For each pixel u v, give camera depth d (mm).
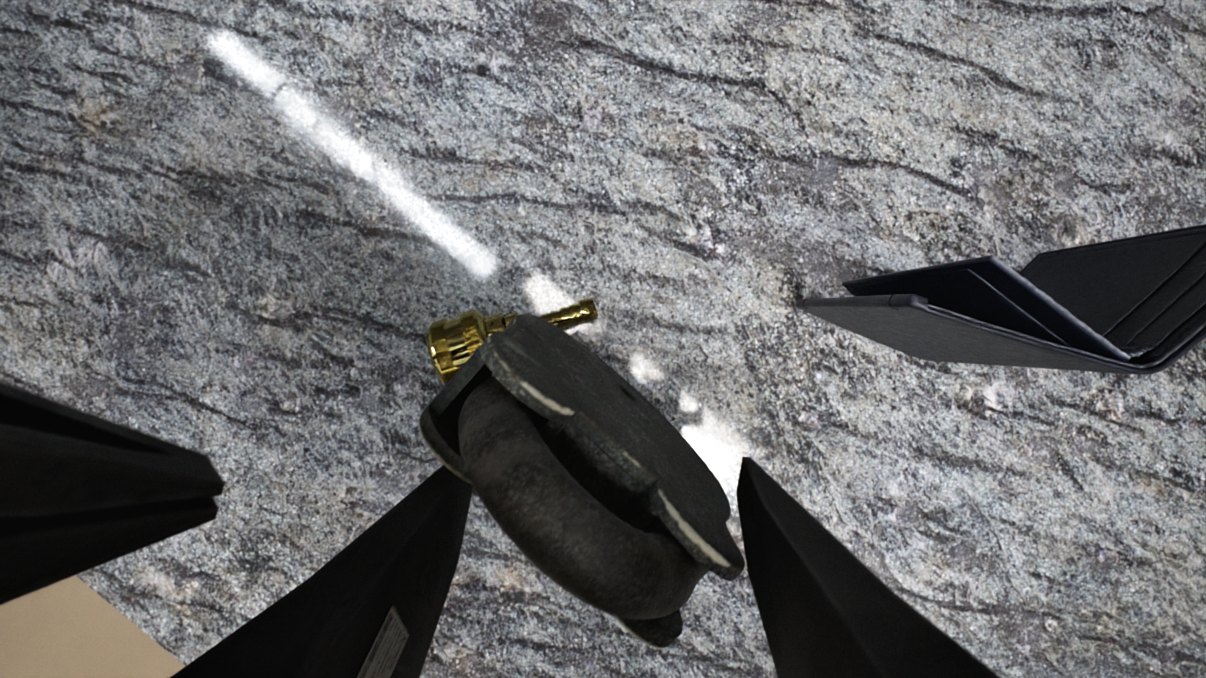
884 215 255
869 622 68
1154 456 253
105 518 54
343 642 66
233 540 258
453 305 257
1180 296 167
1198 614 253
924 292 201
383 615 76
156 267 259
